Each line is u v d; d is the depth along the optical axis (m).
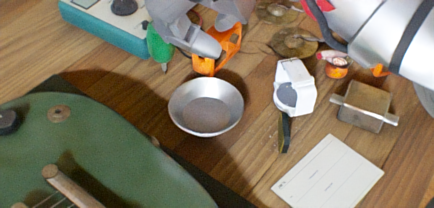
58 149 0.414
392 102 0.534
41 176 0.394
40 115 0.442
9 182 0.389
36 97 0.459
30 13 0.639
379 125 0.488
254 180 0.455
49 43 0.595
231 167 0.465
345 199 0.440
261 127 0.503
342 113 0.502
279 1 0.662
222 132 0.469
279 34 0.610
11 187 0.386
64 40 0.600
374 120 0.486
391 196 0.445
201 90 0.526
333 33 0.622
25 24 0.622
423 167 0.470
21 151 0.412
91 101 0.456
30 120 0.437
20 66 0.564
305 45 0.593
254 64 0.575
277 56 0.587
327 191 0.445
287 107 0.509
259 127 0.503
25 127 0.431
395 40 0.261
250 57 0.584
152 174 0.398
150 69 0.565
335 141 0.489
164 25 0.410
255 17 0.643
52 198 0.379
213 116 0.506
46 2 0.658
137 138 0.425
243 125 0.505
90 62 0.571
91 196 0.368
